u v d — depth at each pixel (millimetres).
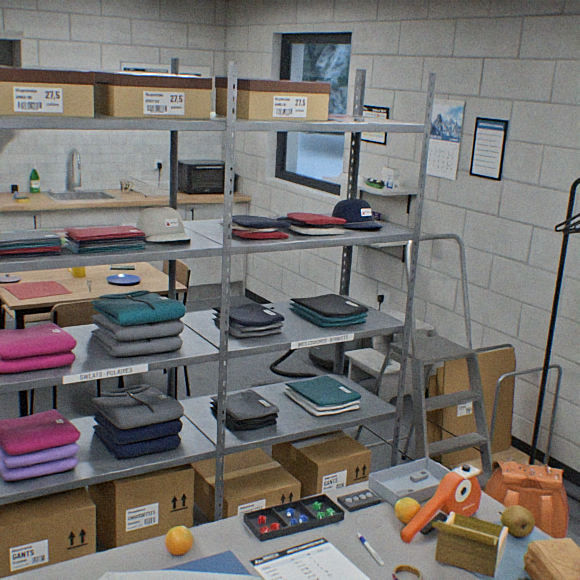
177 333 2910
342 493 2129
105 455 2970
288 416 3391
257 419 3257
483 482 3675
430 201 4860
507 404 4309
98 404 3043
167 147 6970
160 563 1789
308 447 3561
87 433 3136
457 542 1817
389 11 5018
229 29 6899
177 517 3119
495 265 4442
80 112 2562
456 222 4680
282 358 5477
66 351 2738
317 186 6087
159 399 3052
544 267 4142
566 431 4122
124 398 3099
